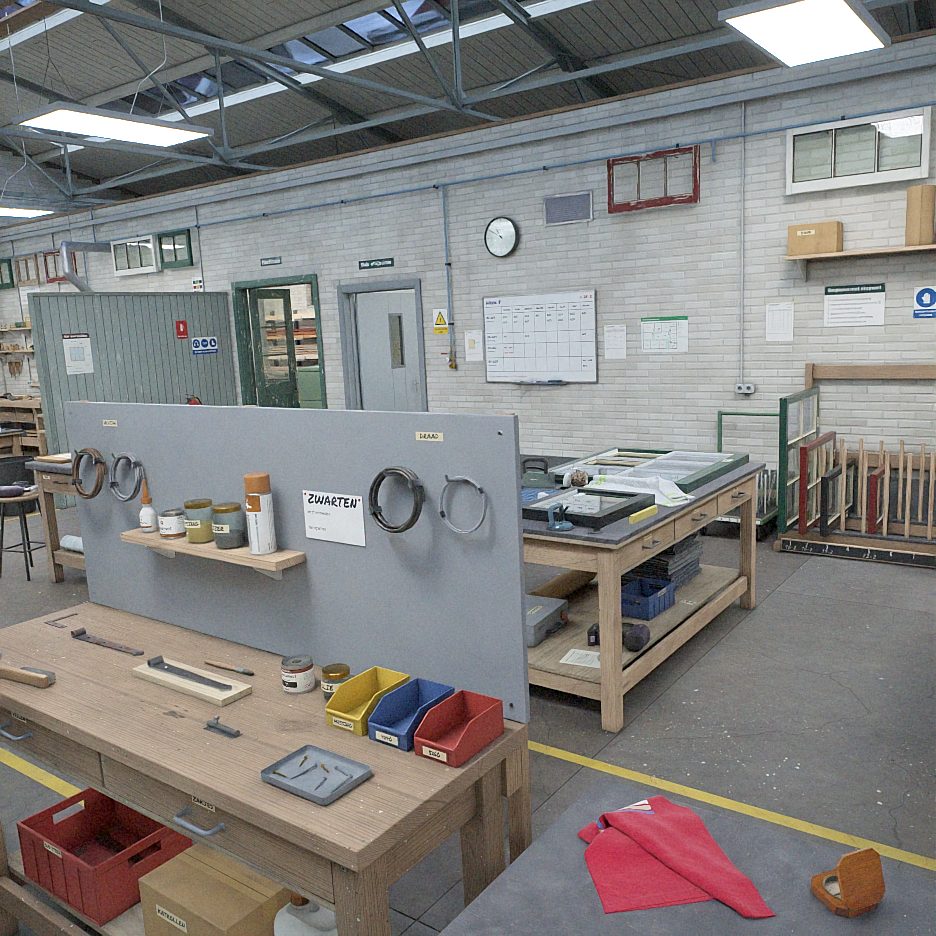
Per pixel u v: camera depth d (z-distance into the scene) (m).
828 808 2.999
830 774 3.214
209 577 2.394
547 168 7.569
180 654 2.305
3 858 2.522
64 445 8.923
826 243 6.136
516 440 1.713
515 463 1.717
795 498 6.215
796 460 6.172
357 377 9.581
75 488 2.639
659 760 3.374
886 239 6.135
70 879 2.316
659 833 1.541
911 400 6.214
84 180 14.973
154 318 9.678
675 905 1.386
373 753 1.722
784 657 4.299
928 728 3.521
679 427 7.302
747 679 4.067
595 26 8.763
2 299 13.697
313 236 9.446
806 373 6.536
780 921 1.338
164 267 10.897
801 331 6.582
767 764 3.306
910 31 7.666
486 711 1.719
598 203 7.394
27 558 6.337
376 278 9.009
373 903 1.507
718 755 3.390
